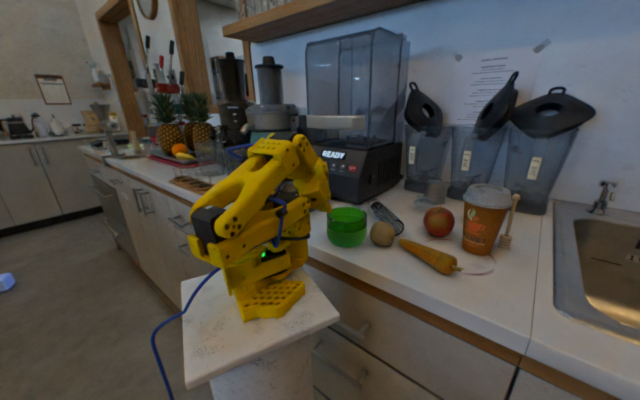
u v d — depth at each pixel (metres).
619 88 0.613
